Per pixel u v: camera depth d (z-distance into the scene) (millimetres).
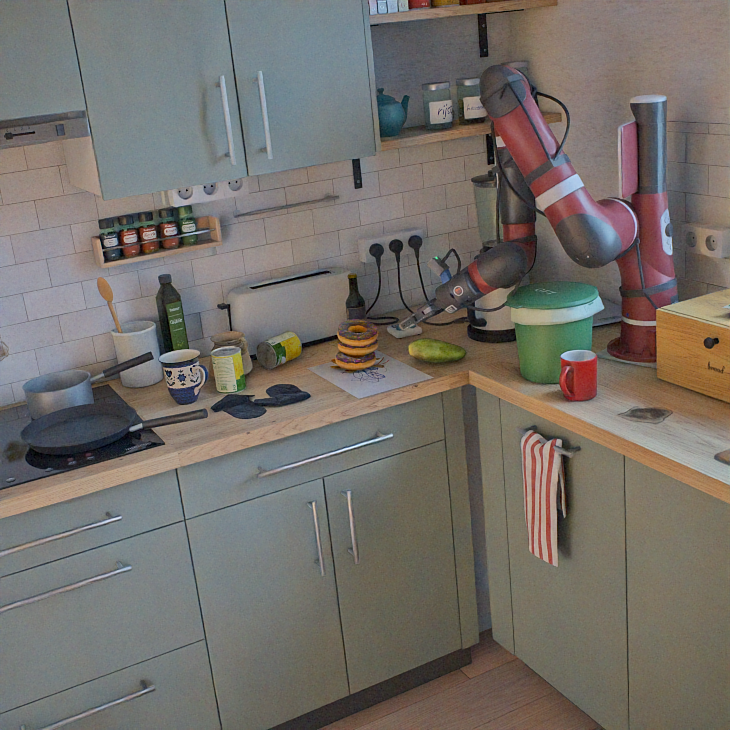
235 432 2258
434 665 2807
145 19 2197
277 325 2748
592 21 2714
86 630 2231
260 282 2810
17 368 2586
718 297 2291
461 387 2605
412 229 3014
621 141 2231
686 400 2175
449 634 2739
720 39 2348
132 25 2188
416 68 2924
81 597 2207
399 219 3009
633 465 2077
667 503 2010
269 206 2804
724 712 2006
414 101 2947
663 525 2037
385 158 2937
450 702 2722
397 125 2738
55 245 2556
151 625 2304
